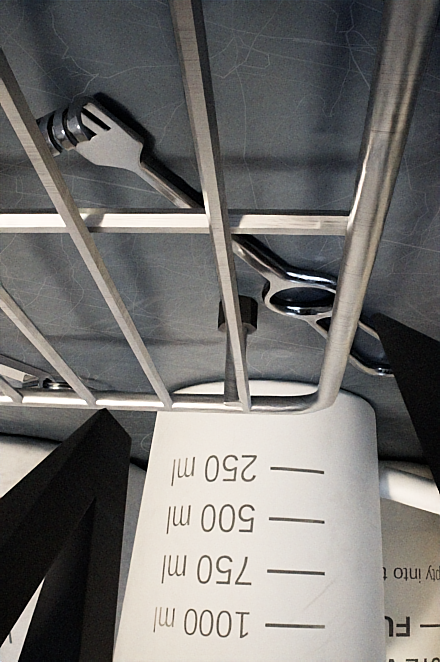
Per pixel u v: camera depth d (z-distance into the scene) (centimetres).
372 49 10.7
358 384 26.8
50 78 11.7
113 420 13.7
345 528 25.1
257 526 24.3
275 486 24.8
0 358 25.4
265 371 25.9
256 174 14.2
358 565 25.0
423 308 19.9
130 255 17.8
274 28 10.5
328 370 16.3
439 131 12.5
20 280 19.5
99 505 12.5
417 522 37.9
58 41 10.9
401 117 7.8
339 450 26.1
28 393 20.3
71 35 10.8
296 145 13.2
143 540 27.3
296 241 16.7
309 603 23.4
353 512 25.6
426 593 36.6
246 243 16.3
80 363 26.1
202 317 21.4
